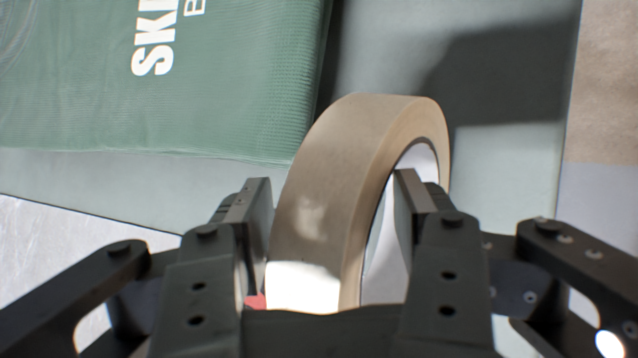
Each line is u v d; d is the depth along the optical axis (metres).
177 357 0.052
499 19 0.204
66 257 0.360
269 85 0.216
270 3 0.221
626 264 0.076
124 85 0.280
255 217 0.116
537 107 0.194
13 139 0.338
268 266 0.129
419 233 0.103
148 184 0.319
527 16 0.198
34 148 0.324
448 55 0.215
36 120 0.329
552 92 0.191
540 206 0.191
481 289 0.064
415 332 0.056
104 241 0.337
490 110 0.203
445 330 0.056
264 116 0.216
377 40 0.234
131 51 0.279
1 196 0.418
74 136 0.296
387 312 0.071
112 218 0.337
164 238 0.304
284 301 0.129
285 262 0.125
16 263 0.398
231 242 0.094
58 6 0.323
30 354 0.071
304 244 0.122
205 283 0.071
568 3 0.190
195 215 0.294
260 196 0.124
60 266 0.364
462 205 0.207
